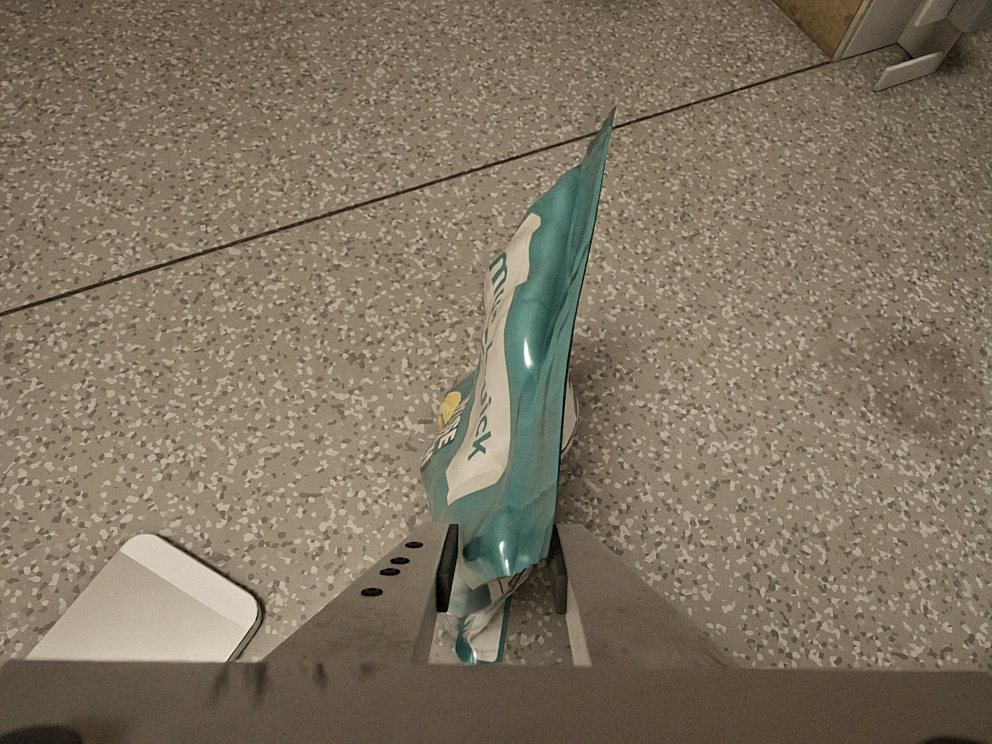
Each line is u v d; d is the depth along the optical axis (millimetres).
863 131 460
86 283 350
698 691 55
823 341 379
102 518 299
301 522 306
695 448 342
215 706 52
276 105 418
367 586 132
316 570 298
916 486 345
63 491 302
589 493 326
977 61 508
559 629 297
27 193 371
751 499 333
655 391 355
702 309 381
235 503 307
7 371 325
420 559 147
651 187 418
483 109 434
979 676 58
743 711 53
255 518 305
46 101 401
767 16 507
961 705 54
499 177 410
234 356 340
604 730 50
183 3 451
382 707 53
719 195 421
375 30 457
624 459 336
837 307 391
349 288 364
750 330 378
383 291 366
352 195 393
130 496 304
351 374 342
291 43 444
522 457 170
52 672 57
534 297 185
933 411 366
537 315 182
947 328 392
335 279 366
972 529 337
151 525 299
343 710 52
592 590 132
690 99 458
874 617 313
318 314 355
